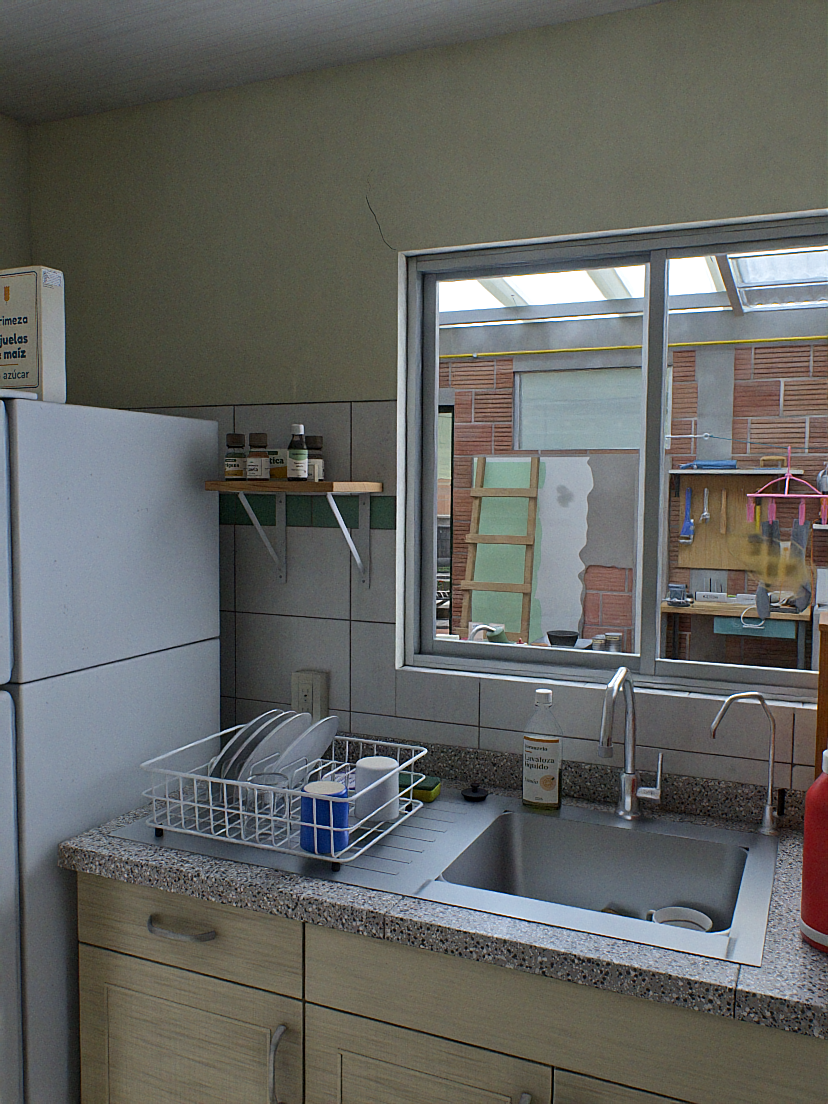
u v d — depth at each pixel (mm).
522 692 1893
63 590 1618
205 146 2124
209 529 1992
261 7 1738
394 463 1977
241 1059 1509
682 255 1766
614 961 1209
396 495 1980
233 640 2170
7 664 1513
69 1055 1671
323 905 1378
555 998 1287
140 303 2226
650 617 1831
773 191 1654
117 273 2247
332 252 2010
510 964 1264
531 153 1825
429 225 1917
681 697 1767
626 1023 1248
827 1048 1148
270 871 1481
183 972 1546
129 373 2252
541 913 1339
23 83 2079
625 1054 1252
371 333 1985
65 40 1876
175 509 1887
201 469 1960
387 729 2022
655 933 1282
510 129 1839
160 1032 1574
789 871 1499
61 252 2312
